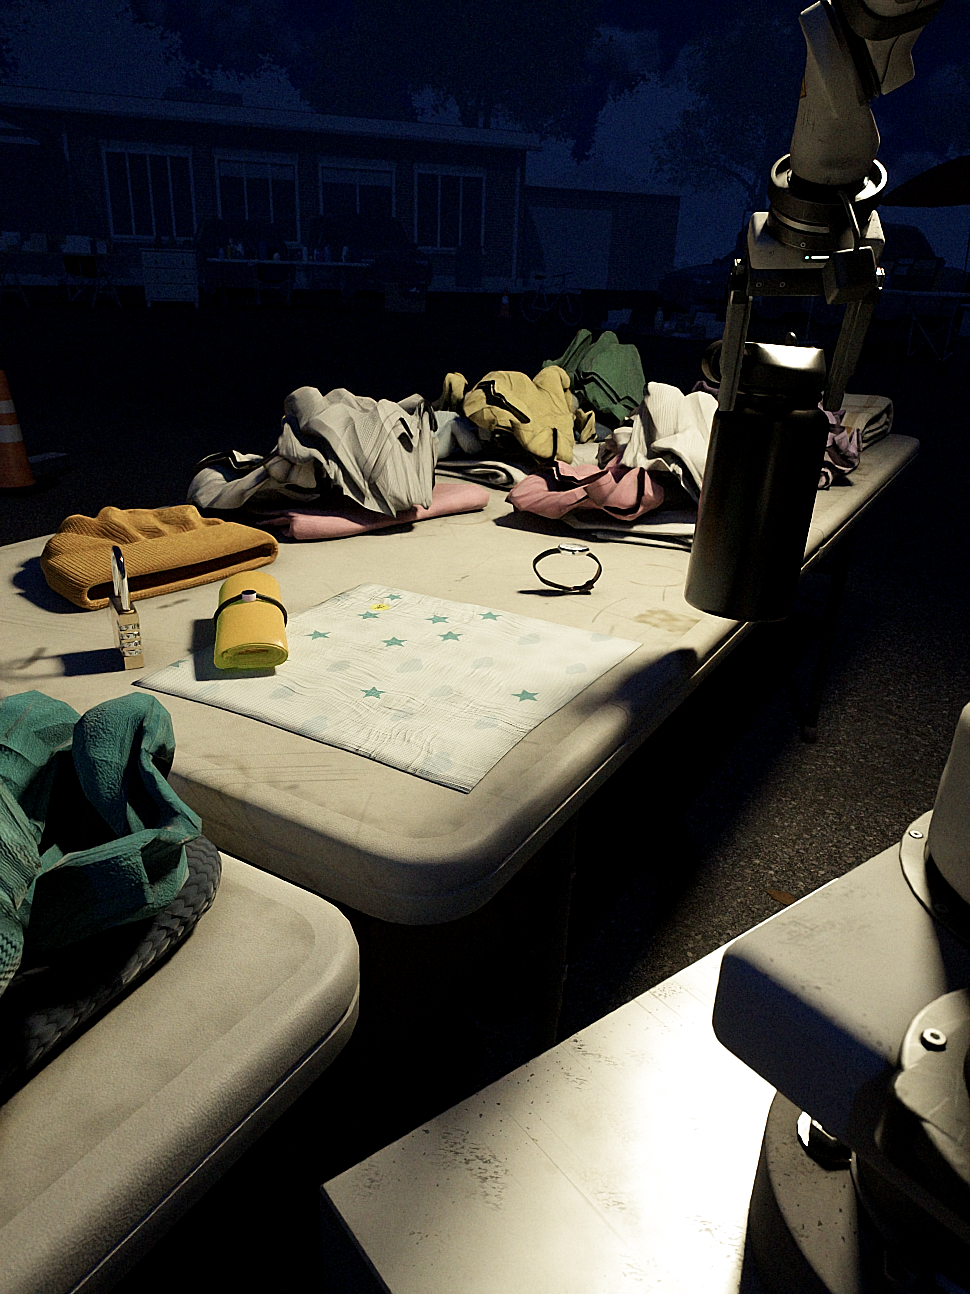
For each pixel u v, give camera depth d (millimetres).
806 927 290
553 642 846
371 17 34962
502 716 706
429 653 814
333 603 919
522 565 1058
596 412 2024
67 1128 368
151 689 732
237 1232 962
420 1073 1156
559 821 648
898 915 297
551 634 863
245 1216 978
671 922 1437
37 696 498
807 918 294
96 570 888
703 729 2035
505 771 634
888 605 2827
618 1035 490
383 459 1119
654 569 1061
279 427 5283
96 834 461
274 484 1135
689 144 40020
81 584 872
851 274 542
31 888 409
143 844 399
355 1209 396
